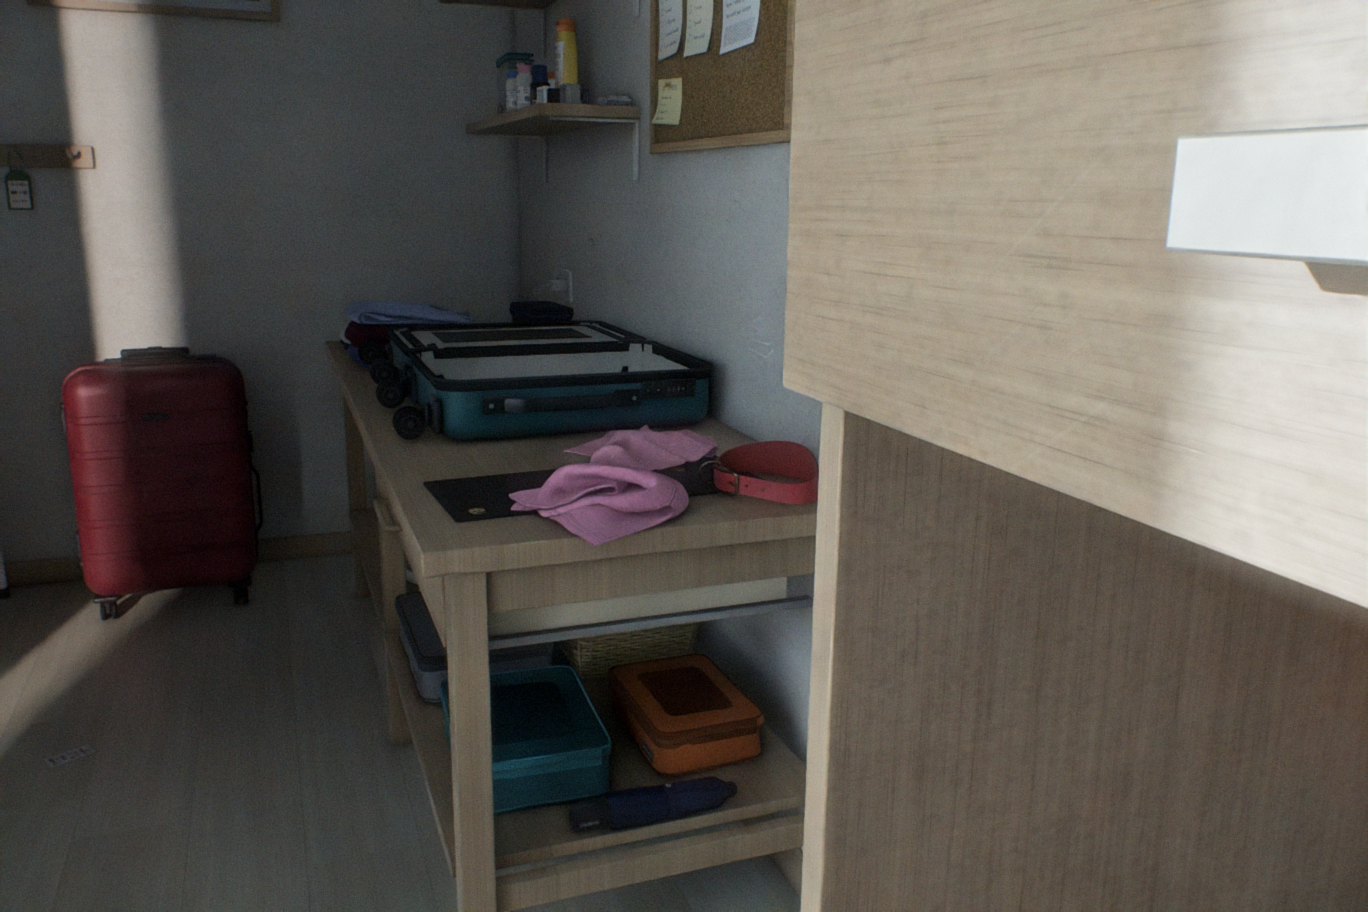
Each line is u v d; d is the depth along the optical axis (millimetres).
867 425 435
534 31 3093
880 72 351
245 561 2979
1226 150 189
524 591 1356
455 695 1343
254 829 1975
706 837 1550
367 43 3180
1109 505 268
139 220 3071
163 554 2889
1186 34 236
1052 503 477
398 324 2539
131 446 2800
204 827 1979
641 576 1408
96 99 2971
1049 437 287
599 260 2658
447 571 1273
